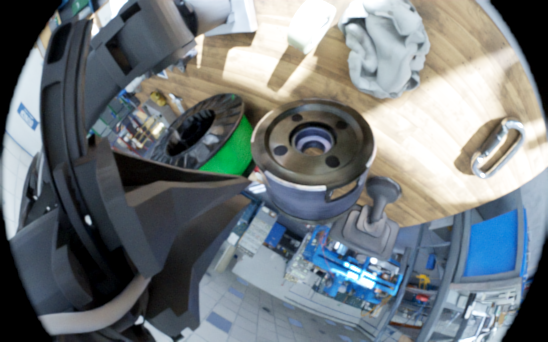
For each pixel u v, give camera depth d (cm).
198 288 6.8
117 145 345.6
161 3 5.7
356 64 12.0
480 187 12.4
